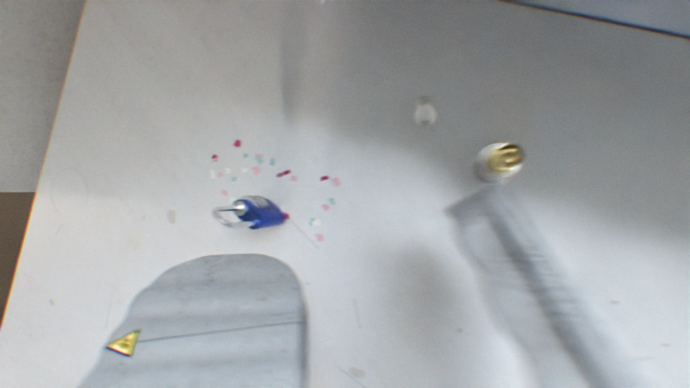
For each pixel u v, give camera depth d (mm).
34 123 405
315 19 284
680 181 213
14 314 399
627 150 221
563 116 232
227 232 311
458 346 253
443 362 256
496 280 88
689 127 211
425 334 260
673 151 214
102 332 358
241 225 234
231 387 133
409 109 262
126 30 345
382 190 269
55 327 379
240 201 256
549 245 235
